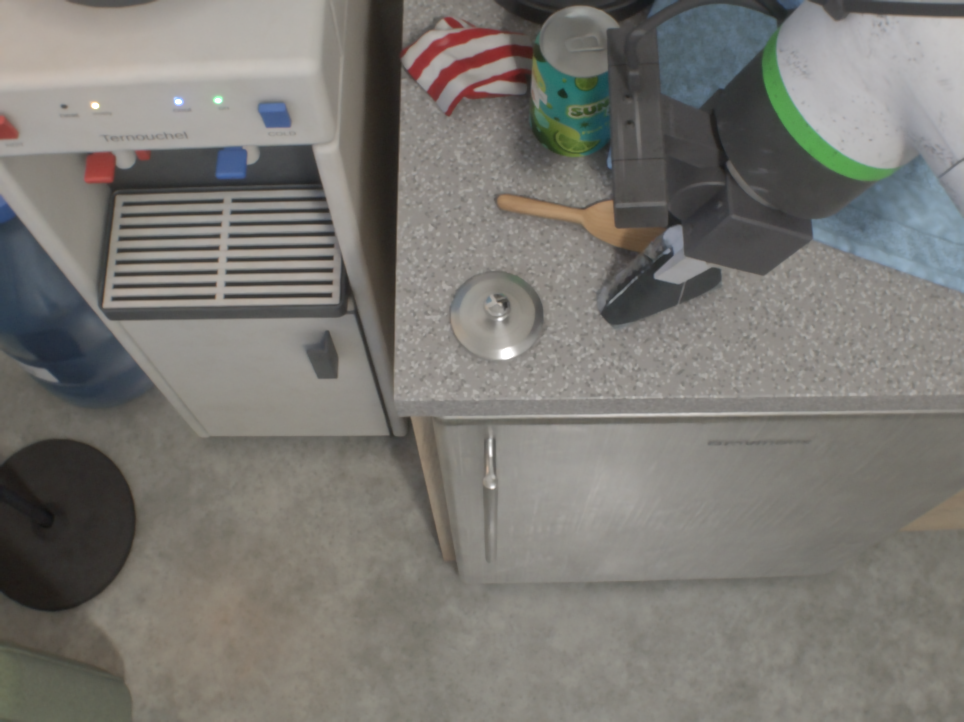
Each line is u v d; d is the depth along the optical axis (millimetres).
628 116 662
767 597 1696
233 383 1465
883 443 978
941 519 1507
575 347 858
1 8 834
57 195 1069
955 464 1055
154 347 1338
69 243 1105
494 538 1109
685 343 860
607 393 847
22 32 827
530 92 926
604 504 1176
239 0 835
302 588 1694
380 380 1470
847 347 861
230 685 1647
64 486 1712
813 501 1186
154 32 826
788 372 854
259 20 829
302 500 1735
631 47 635
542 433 929
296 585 1695
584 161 907
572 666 1663
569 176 902
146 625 1672
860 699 1649
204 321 1264
